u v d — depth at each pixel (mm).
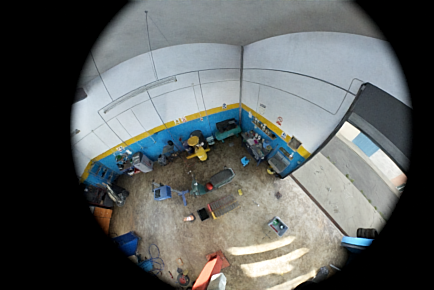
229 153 3620
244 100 3441
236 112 4010
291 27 624
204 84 2397
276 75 1675
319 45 581
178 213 1388
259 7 351
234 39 1476
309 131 1454
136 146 1732
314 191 2031
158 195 952
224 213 1723
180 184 2215
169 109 2137
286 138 2134
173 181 2225
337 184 1911
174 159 3006
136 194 1151
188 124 2928
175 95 2024
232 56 2210
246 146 3762
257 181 2653
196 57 1679
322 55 646
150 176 2021
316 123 1261
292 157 2061
